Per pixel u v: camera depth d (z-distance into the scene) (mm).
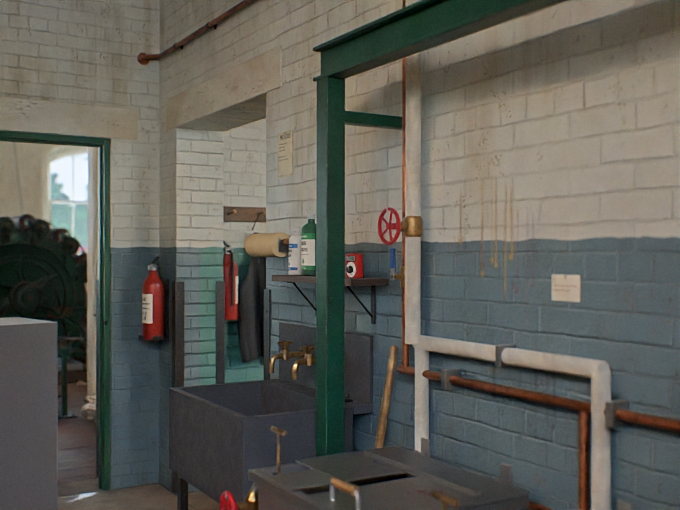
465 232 2578
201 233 4914
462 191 2590
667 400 1944
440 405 2686
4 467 3972
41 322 4127
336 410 2673
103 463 4937
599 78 2119
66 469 5410
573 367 2117
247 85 3960
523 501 2078
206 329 4934
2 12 4621
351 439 2980
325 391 2657
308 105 3451
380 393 2988
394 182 2911
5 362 3973
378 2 2998
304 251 3236
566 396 2217
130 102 4995
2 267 9624
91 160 7788
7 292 9653
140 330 5034
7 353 3979
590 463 2145
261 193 5447
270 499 2253
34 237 9654
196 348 4901
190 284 4882
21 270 9416
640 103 2010
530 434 2333
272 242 3453
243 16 4014
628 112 2041
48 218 13365
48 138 4752
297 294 3536
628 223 2041
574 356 2192
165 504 4656
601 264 2114
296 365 3157
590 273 2145
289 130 3596
